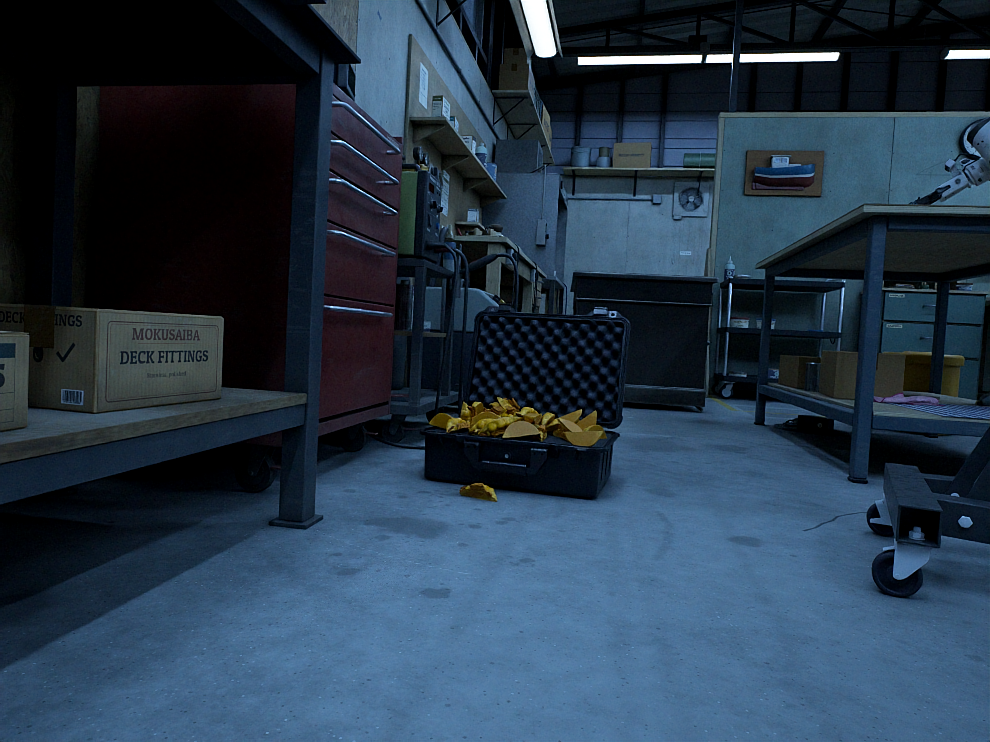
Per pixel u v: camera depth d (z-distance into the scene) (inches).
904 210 73.63
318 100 47.36
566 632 33.57
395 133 133.81
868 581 43.59
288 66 47.88
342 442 79.03
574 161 320.16
